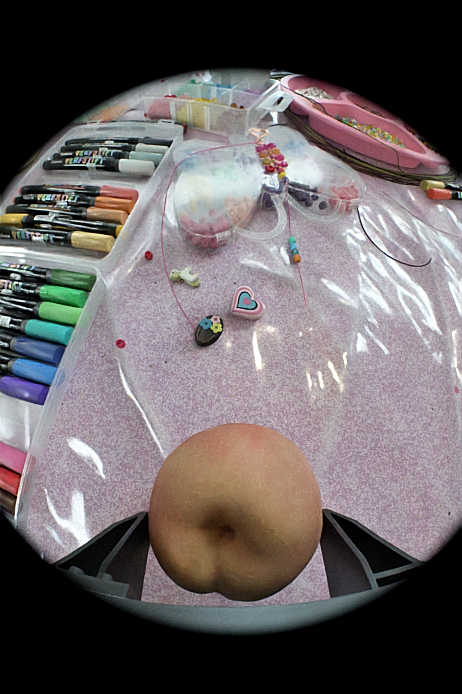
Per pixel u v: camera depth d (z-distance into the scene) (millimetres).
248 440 100
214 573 81
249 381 174
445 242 238
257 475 85
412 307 205
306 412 169
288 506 81
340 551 81
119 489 145
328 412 170
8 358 153
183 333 182
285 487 85
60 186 208
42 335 161
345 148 280
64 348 166
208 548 83
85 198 203
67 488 142
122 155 229
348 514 149
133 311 185
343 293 204
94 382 166
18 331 163
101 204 203
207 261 205
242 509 79
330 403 172
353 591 67
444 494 155
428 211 253
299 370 179
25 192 210
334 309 198
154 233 211
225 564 80
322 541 100
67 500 140
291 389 174
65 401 160
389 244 227
